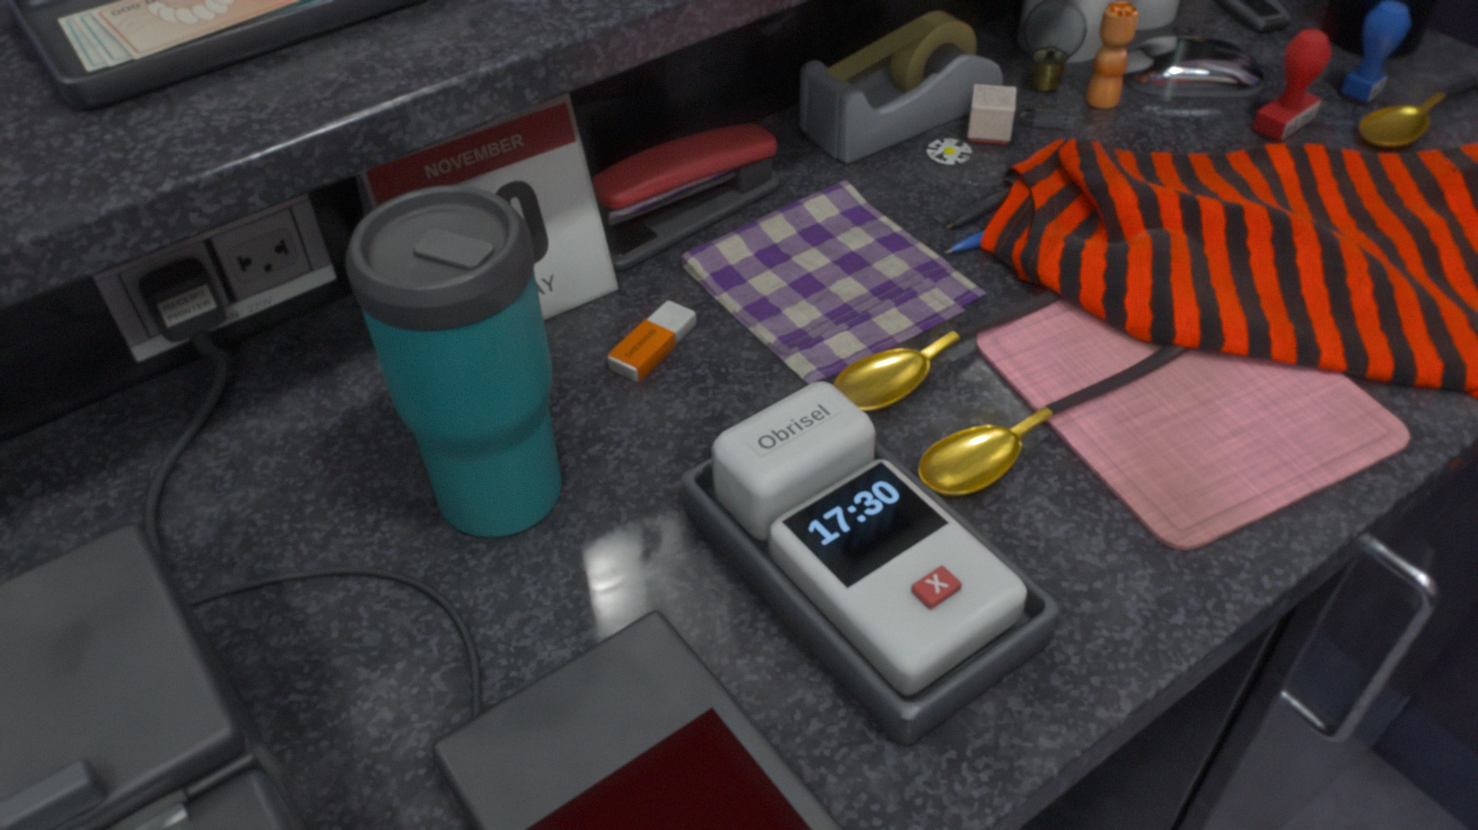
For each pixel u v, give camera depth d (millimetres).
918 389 702
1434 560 883
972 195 834
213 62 579
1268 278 736
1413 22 926
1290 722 915
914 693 544
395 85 572
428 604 604
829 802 525
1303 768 1125
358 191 739
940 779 531
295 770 542
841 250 788
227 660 584
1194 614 588
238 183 537
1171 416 677
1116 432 669
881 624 540
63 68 585
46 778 396
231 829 418
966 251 791
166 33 600
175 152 536
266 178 544
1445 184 809
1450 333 704
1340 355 690
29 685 440
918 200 832
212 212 537
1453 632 1222
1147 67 914
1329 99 909
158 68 566
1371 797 1461
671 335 723
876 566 561
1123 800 1023
